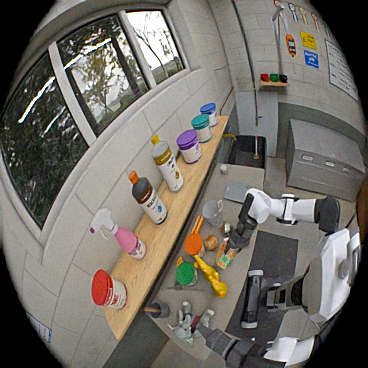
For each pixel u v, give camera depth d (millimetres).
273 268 1066
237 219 850
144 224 577
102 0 171
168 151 508
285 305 343
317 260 176
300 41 474
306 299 168
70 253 300
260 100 1578
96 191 410
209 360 672
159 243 479
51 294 159
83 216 363
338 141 567
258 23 773
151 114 592
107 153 435
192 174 647
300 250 945
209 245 778
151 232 531
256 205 403
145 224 575
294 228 1162
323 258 143
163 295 717
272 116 1594
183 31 739
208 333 211
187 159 681
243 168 1103
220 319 492
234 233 504
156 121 626
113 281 342
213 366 591
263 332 639
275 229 1338
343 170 488
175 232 483
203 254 797
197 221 943
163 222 538
